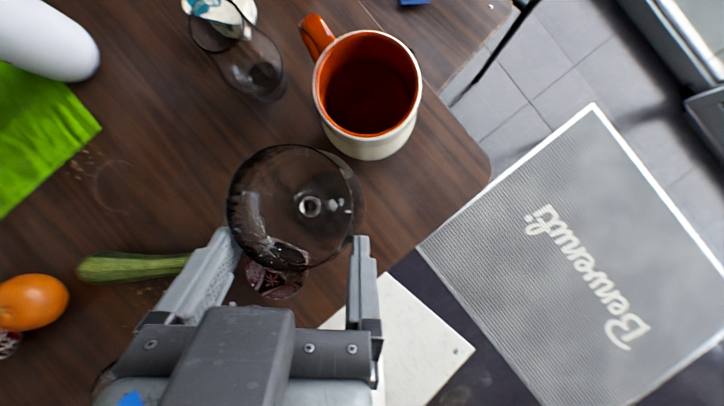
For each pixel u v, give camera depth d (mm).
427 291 1098
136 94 340
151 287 347
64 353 351
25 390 354
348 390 101
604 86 1064
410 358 1094
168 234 345
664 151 1069
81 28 317
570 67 1063
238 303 346
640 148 1070
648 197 1076
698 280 1084
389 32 622
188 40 337
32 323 311
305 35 241
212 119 339
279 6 334
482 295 1097
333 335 119
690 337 1091
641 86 1062
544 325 1097
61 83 339
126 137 342
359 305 145
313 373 105
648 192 1075
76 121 340
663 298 1088
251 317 98
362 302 146
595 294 1091
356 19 333
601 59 1061
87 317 350
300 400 97
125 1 336
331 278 344
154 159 342
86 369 352
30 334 351
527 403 1107
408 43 622
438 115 336
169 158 342
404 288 1087
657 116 1065
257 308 101
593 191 1078
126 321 349
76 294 349
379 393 854
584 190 1078
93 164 343
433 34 621
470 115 1074
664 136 1067
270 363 86
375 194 340
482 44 622
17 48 265
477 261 1093
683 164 1069
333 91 288
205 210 343
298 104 337
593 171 1075
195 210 343
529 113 1071
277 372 85
